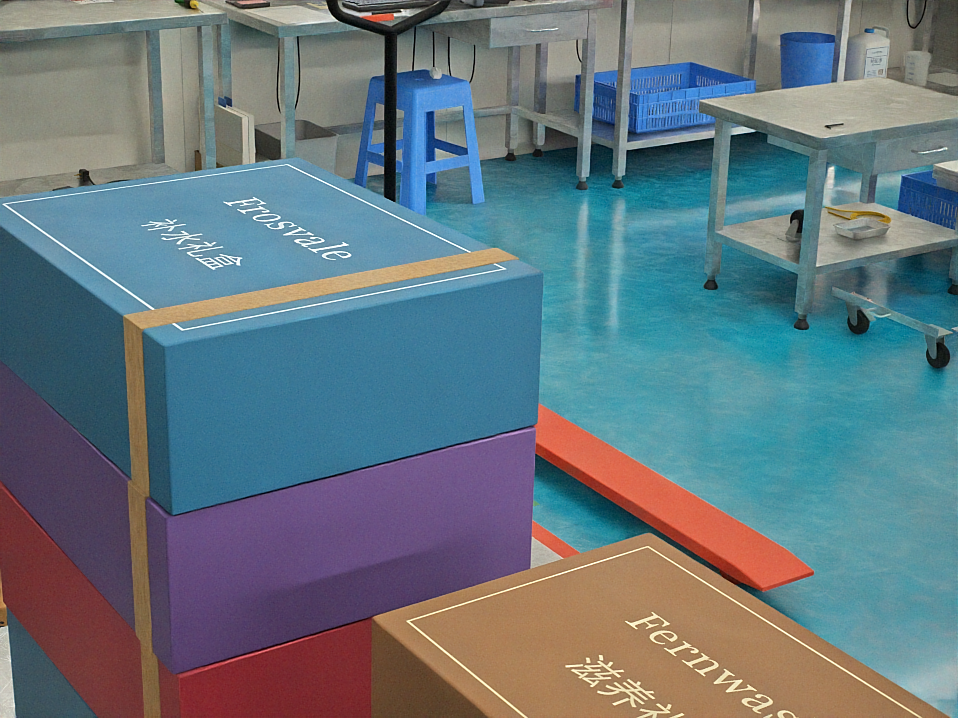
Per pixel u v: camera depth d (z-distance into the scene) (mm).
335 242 695
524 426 687
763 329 5293
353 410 636
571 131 6715
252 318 609
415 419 654
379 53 6737
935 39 8376
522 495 696
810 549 3930
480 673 504
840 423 4620
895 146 5266
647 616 538
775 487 4235
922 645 3543
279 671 656
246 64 6437
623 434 4514
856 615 3652
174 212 729
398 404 647
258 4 6054
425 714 515
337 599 661
